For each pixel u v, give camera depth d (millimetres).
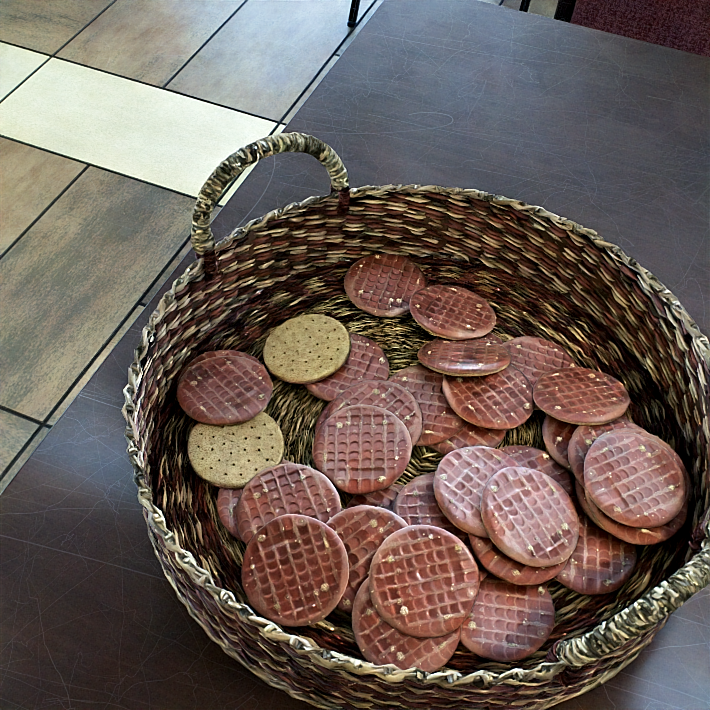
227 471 627
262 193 833
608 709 552
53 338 1689
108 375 698
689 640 581
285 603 569
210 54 2276
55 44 2281
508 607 576
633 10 1300
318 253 760
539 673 486
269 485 609
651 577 604
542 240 734
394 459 624
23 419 1575
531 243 740
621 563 597
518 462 644
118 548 608
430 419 657
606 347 726
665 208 838
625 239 811
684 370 667
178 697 548
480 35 1008
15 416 1578
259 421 655
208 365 681
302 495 604
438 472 607
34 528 615
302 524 580
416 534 576
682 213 835
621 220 826
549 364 697
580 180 859
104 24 2344
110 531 616
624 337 726
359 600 563
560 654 478
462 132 899
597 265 714
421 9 1037
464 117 914
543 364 697
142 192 1948
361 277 752
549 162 874
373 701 520
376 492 625
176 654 565
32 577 593
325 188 840
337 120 904
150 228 1880
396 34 1003
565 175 863
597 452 610
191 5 2413
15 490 633
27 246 1836
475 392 661
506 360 664
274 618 568
